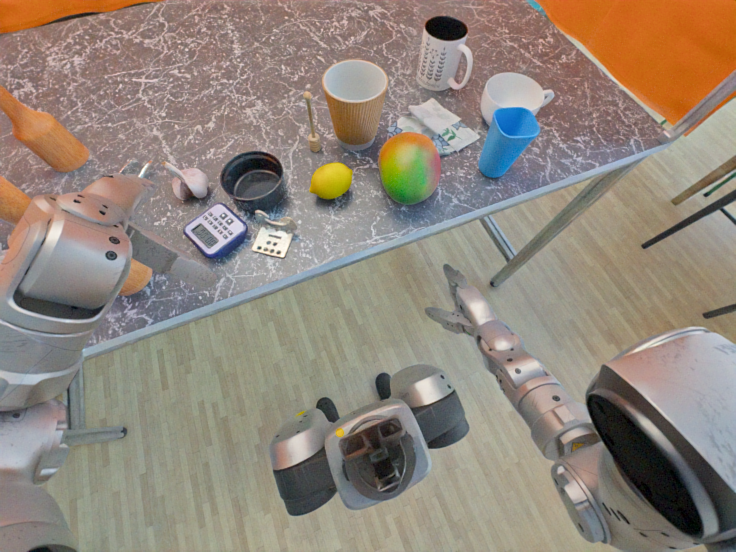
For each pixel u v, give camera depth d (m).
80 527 0.969
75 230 0.185
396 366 1.191
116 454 1.054
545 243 0.982
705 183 1.378
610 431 0.146
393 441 0.360
